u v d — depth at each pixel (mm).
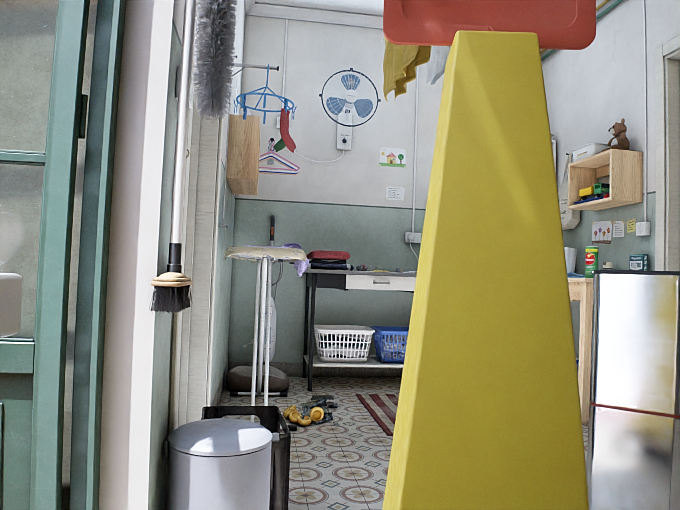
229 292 3822
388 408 3107
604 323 1561
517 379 533
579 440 522
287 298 4034
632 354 1510
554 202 556
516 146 566
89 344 1069
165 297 1083
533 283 545
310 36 4123
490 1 632
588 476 1567
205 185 2336
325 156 4111
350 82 3916
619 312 1538
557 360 534
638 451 1483
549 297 543
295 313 4039
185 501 1185
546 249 550
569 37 622
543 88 574
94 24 1156
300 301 4047
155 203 1131
